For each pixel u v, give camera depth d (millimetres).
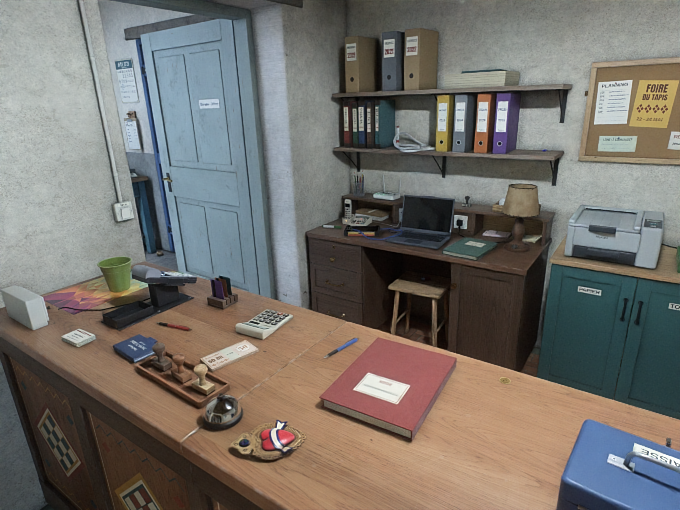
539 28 2388
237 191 3113
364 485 793
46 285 1726
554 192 2577
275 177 2898
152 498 1162
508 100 2334
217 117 3031
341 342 1263
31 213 1644
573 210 2547
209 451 882
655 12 2103
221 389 1045
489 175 2761
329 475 816
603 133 2347
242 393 1055
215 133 3090
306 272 3095
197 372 1029
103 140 1814
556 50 2372
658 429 902
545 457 841
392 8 2808
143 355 1207
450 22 2636
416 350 1162
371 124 2858
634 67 2195
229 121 2980
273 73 2665
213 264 3562
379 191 3249
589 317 2191
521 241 2446
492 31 2522
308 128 2864
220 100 2966
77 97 1709
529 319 2503
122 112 4809
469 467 824
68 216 1751
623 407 968
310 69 2789
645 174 2304
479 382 1067
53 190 1692
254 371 1140
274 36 2584
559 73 2394
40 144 1631
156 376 1101
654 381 2107
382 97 3021
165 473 1069
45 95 1620
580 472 695
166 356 1210
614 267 2059
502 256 2361
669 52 2115
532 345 2744
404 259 3205
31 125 1598
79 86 1708
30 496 1805
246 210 3112
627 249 2042
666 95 2155
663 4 2079
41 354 1255
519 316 2267
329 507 752
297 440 900
